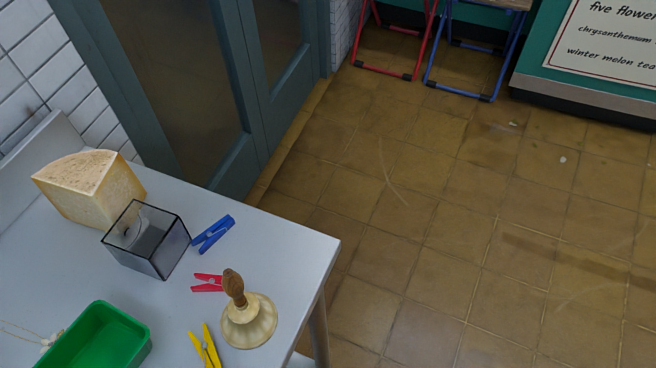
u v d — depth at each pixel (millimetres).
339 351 1556
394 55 2259
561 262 1694
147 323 738
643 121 1948
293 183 1902
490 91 2118
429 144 1980
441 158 1941
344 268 1704
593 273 1672
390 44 2298
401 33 2334
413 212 1814
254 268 778
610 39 1702
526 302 1624
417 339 1569
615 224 1765
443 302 1630
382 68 2193
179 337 725
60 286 776
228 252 795
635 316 1596
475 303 1625
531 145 1959
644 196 1821
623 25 1653
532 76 1922
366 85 2166
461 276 1676
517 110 2056
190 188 864
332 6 1944
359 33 2168
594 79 1839
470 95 2093
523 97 2065
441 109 2076
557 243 1732
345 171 1924
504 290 1647
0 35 757
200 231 817
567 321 1590
